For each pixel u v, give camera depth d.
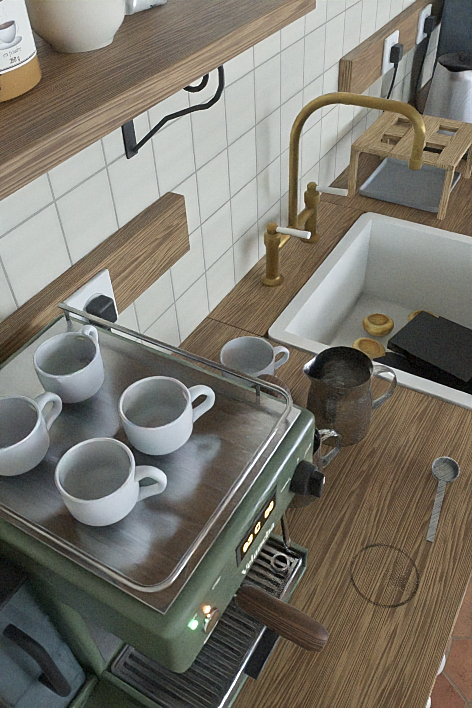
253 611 0.577
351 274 1.432
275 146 1.222
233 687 0.667
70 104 0.447
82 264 0.816
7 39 0.436
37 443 0.519
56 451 0.562
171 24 0.584
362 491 0.899
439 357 1.216
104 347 0.661
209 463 0.545
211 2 0.637
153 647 0.476
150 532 0.497
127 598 0.461
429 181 1.548
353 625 0.759
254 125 1.121
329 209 1.473
